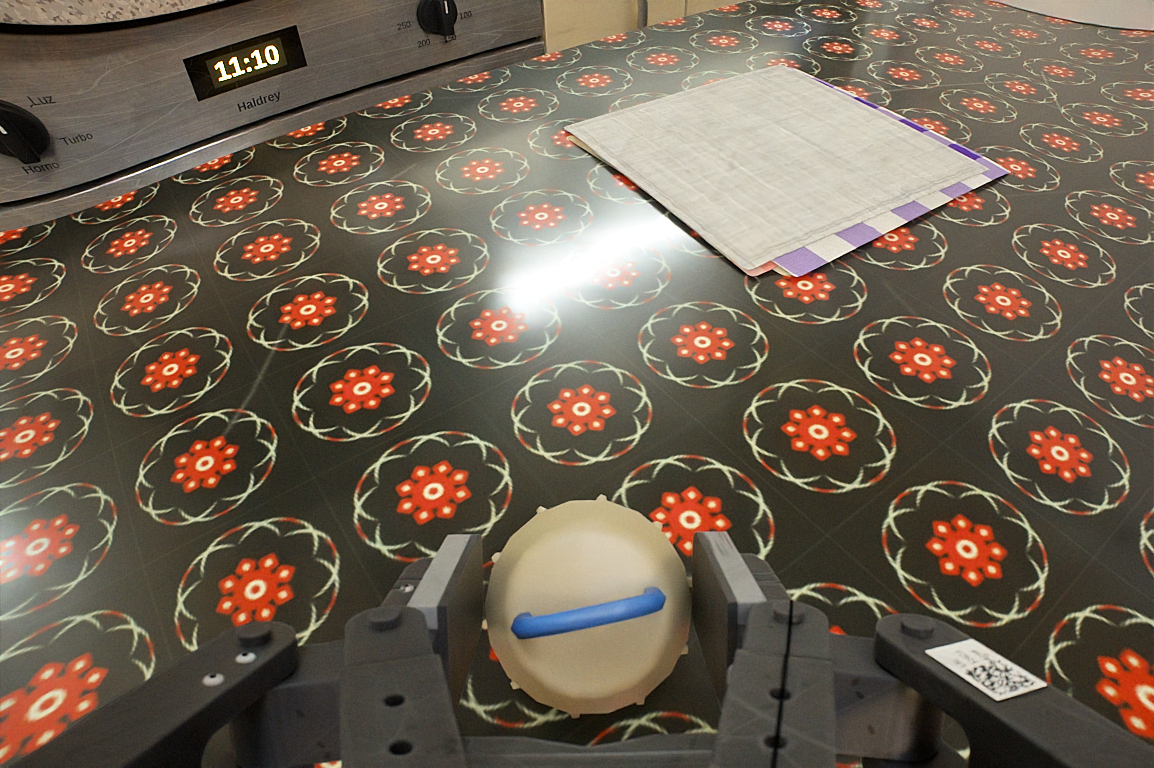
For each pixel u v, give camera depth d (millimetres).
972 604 219
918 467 260
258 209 404
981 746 79
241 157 454
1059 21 637
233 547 241
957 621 216
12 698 204
